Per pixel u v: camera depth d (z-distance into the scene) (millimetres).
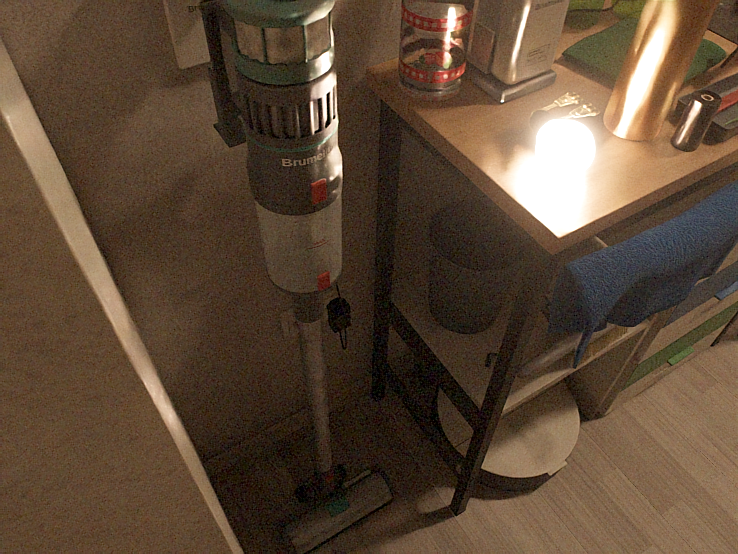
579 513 1308
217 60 630
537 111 719
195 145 769
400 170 1017
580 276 637
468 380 1060
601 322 738
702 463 1385
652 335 1206
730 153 715
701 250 689
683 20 609
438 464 1376
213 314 1006
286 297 1082
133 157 733
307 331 809
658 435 1429
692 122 686
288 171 561
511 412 1371
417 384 1510
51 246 165
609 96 786
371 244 1113
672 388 1511
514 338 800
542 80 782
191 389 1113
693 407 1478
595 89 796
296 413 1394
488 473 1282
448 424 1344
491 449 1307
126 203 771
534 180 676
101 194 743
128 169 740
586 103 762
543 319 1148
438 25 694
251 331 1094
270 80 490
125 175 743
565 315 738
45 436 216
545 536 1276
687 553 1258
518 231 703
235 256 942
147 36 646
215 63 631
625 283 646
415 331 1149
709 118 678
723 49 867
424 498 1326
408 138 974
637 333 1192
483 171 686
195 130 754
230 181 838
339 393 1426
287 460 1378
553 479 1357
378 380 1406
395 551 1254
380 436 1419
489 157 702
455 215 1084
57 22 591
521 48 722
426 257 1246
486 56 767
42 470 228
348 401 1470
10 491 226
